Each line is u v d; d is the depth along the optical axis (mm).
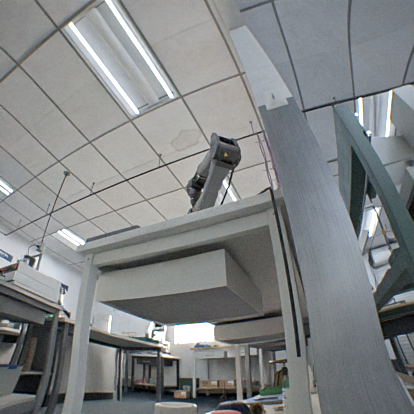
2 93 2055
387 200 596
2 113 2239
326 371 336
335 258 439
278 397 1501
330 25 1687
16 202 3590
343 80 2119
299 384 408
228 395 3591
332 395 311
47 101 2222
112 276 879
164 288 762
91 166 3063
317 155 584
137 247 808
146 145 2847
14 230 3921
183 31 1804
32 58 1821
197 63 2067
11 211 3795
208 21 1731
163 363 3840
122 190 3464
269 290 1245
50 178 3190
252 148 2918
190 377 4037
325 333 374
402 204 568
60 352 1621
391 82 2059
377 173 651
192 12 1660
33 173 3078
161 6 1602
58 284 1827
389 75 2001
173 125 2634
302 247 481
